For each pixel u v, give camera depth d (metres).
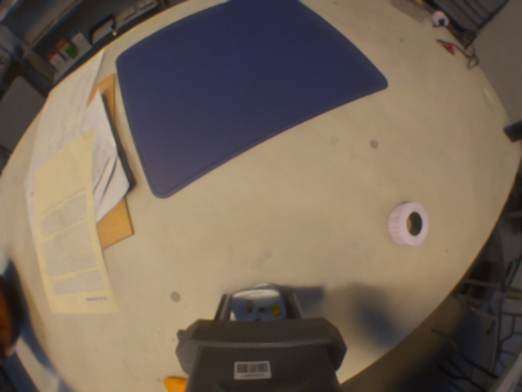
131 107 0.220
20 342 0.166
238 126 0.217
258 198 0.211
